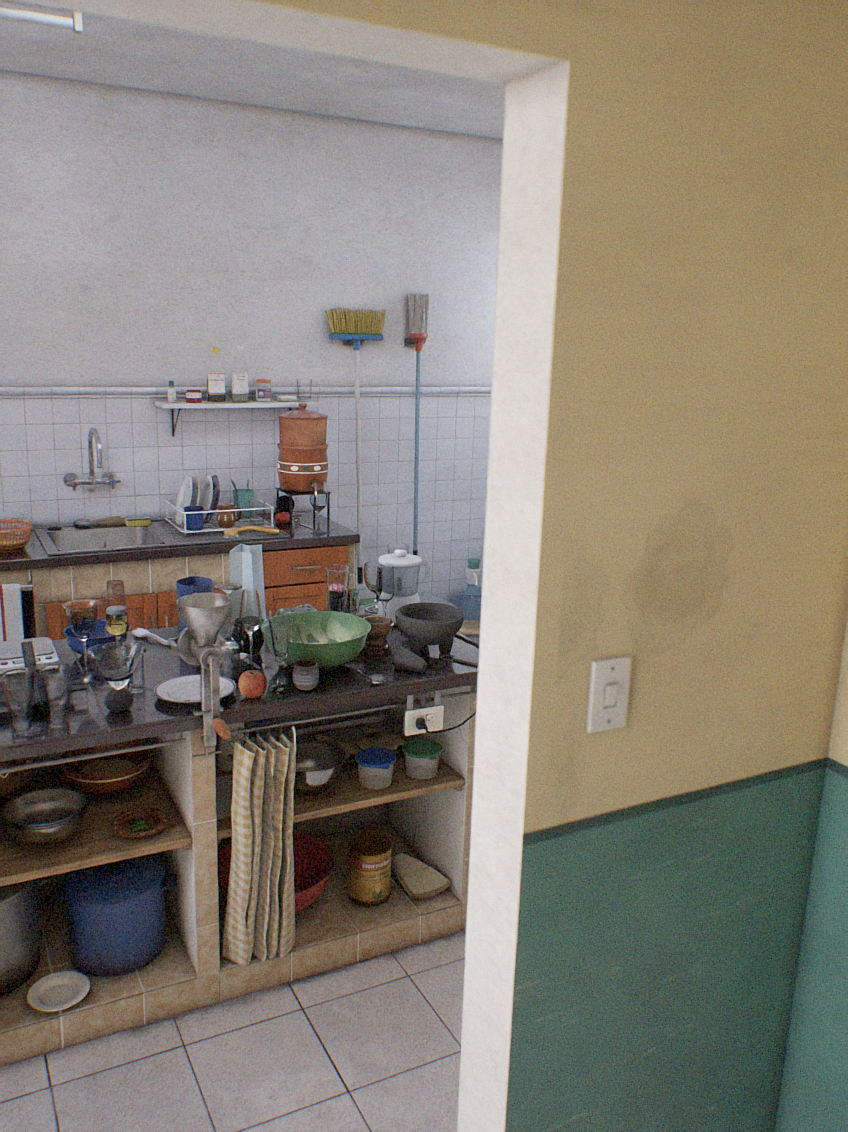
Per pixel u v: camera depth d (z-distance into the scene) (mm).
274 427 4566
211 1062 2361
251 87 3882
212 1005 2557
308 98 4040
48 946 2619
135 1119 2185
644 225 1280
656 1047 1679
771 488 1500
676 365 1358
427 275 4759
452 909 2871
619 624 1418
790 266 1415
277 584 4112
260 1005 2563
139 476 4325
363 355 4698
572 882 1493
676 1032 1695
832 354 1496
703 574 1474
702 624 1497
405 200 4619
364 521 4896
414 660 2598
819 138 1386
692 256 1328
